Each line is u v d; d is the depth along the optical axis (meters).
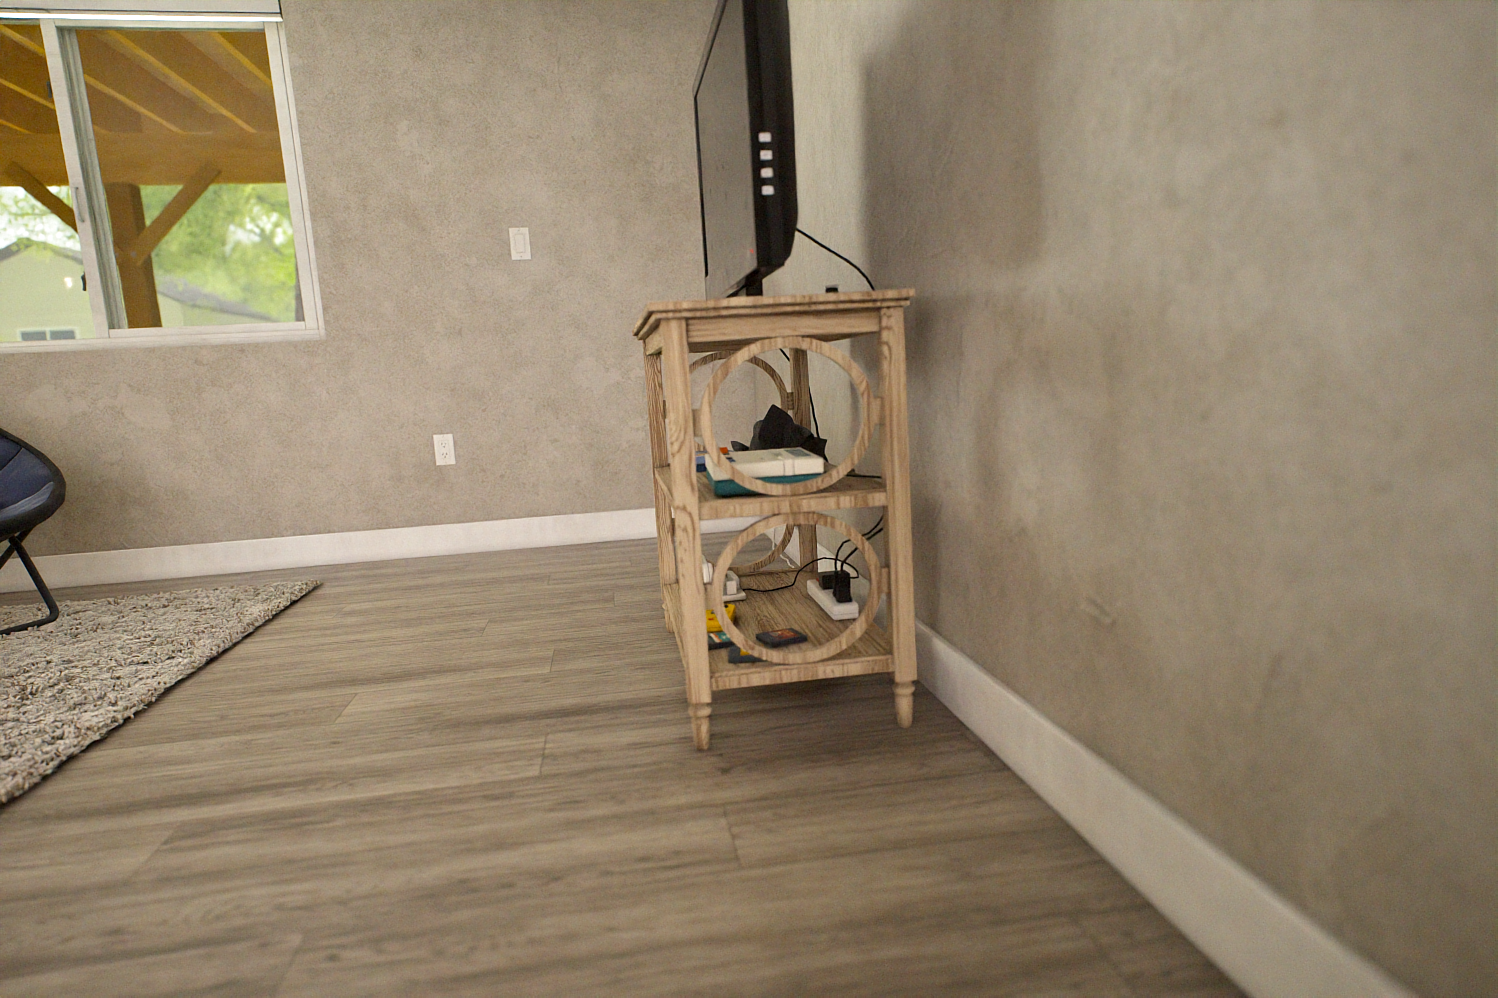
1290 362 0.802
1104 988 0.930
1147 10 0.965
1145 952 0.981
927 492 1.740
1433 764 0.697
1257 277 0.834
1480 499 0.642
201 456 3.408
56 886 1.265
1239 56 0.838
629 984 0.976
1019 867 1.153
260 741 1.739
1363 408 0.731
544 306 3.511
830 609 1.857
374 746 1.676
